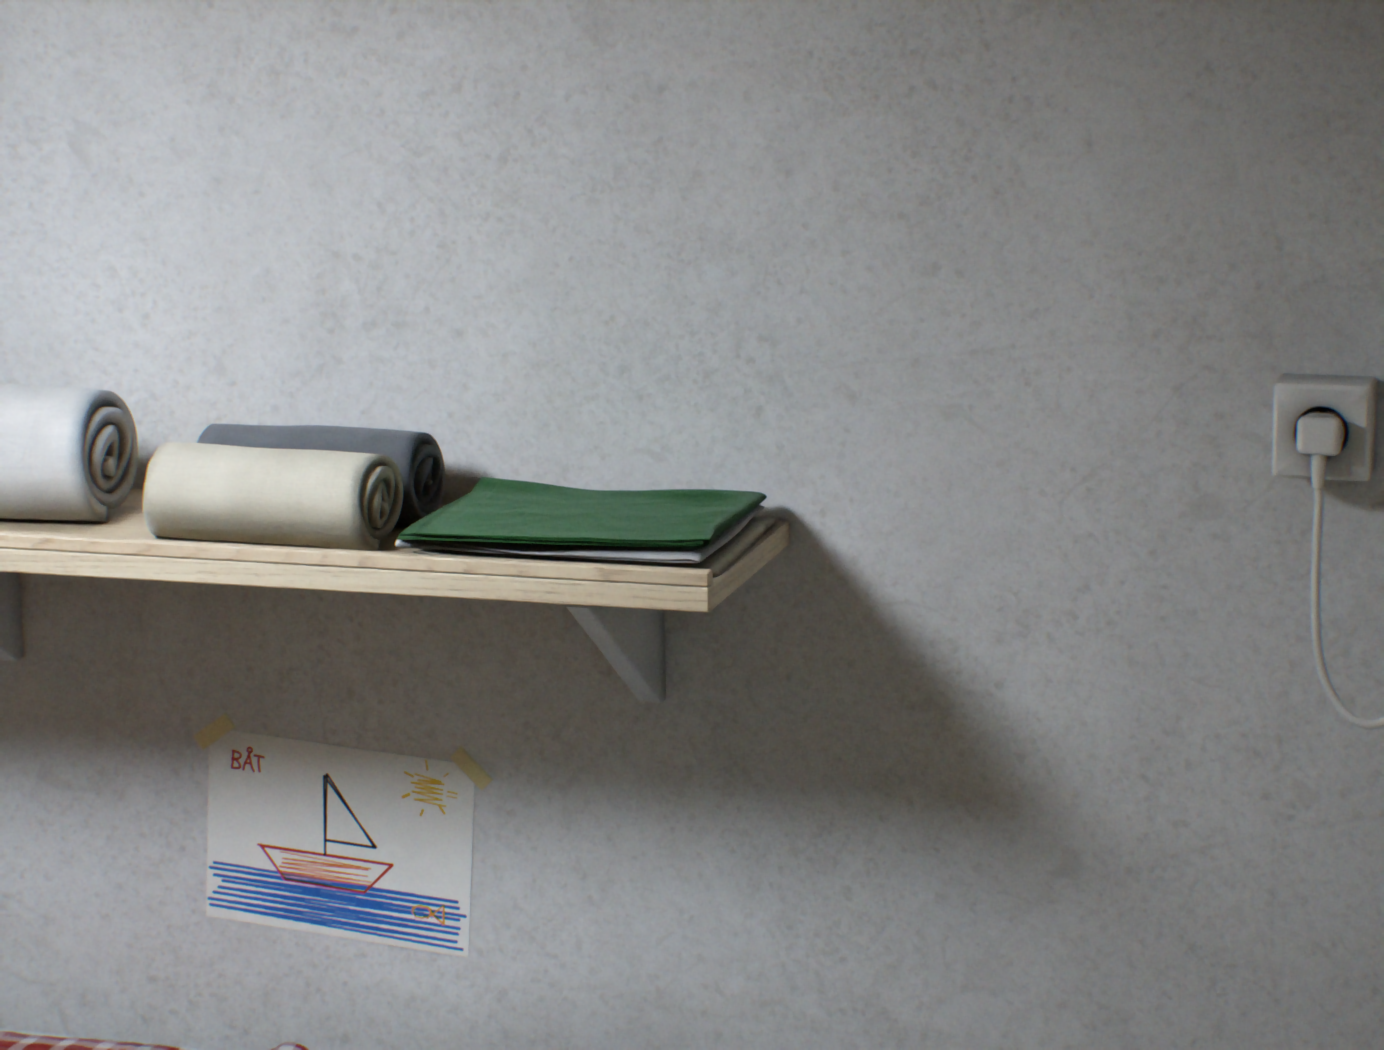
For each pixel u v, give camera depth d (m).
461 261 2.844
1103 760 2.775
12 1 2.912
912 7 2.687
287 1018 3.049
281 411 2.922
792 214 2.752
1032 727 2.787
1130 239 2.676
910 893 2.849
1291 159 2.626
